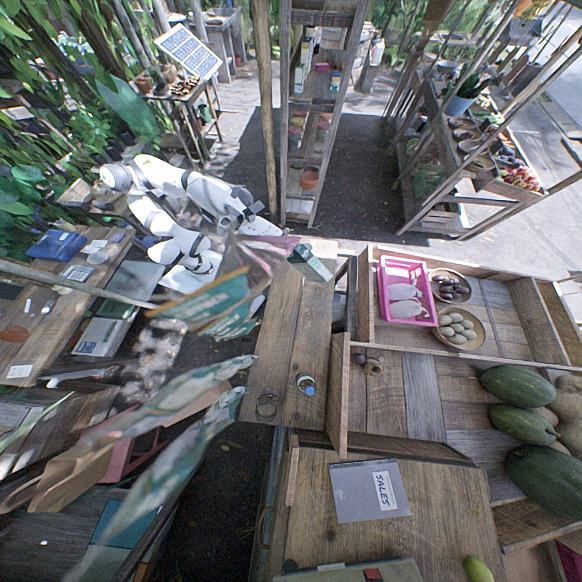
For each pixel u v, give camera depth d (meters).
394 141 2.902
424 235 2.329
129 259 1.794
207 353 1.687
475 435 0.755
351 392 0.773
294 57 1.264
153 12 2.535
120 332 1.490
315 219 2.406
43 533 0.970
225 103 3.647
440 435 0.717
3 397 1.090
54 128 2.520
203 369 0.163
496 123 2.002
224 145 3.054
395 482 0.543
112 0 0.065
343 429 0.568
